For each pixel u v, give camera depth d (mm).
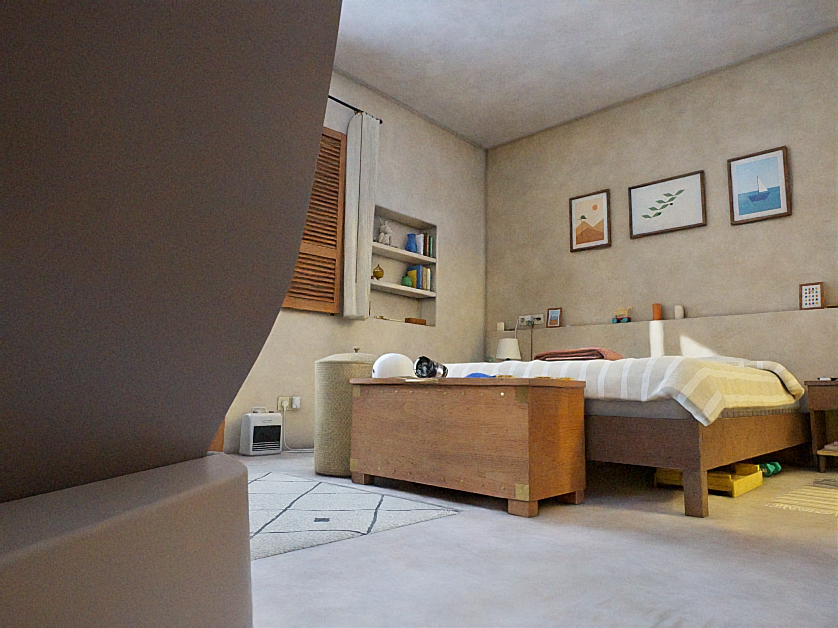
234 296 120
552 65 4111
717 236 3983
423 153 4870
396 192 4583
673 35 3741
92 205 75
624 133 4565
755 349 3632
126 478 102
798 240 3641
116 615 80
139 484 101
